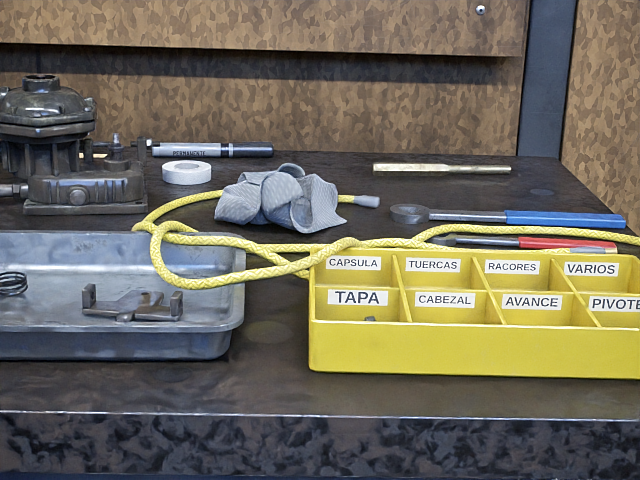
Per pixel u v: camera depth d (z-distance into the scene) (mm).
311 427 559
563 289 692
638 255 839
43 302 697
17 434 555
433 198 985
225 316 679
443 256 728
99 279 742
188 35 1080
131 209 903
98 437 557
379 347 601
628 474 574
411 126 1157
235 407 562
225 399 571
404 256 728
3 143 898
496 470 571
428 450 566
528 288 737
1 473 588
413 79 1140
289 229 876
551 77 1144
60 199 896
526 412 568
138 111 1143
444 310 667
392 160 1130
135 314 667
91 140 944
